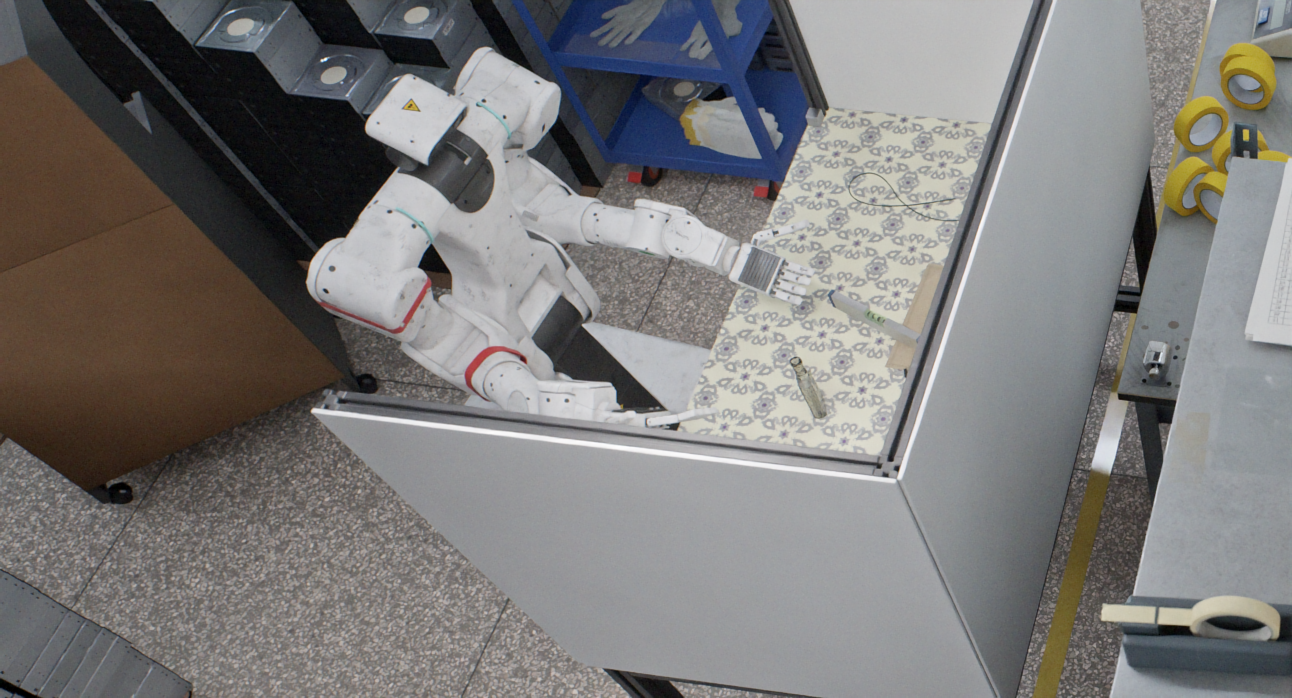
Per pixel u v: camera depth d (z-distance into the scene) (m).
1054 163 2.188
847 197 2.913
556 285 2.675
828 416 2.630
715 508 1.790
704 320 3.657
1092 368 2.634
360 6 3.209
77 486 3.418
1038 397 2.259
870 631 2.068
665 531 1.872
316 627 3.213
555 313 2.695
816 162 2.965
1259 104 2.920
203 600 3.253
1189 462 1.649
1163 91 4.068
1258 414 1.682
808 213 2.891
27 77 2.588
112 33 3.092
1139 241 3.191
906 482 1.682
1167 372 2.564
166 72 3.208
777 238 2.857
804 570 1.915
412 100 2.206
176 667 3.166
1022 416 2.175
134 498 3.398
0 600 2.668
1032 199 2.087
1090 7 2.298
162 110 3.301
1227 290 1.780
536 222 2.647
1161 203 3.844
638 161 3.760
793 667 2.245
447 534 1.989
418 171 2.268
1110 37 2.464
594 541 1.935
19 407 3.035
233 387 3.284
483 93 2.367
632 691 2.517
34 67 2.582
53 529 3.356
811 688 2.318
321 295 2.226
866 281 2.797
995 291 1.954
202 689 3.138
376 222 2.224
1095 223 2.517
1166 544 1.592
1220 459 1.650
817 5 2.802
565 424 1.711
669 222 2.621
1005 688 2.267
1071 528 3.322
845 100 3.022
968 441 1.911
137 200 2.856
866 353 2.705
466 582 3.268
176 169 3.027
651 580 2.024
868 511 1.734
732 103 3.758
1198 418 1.680
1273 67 2.910
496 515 1.908
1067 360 2.427
